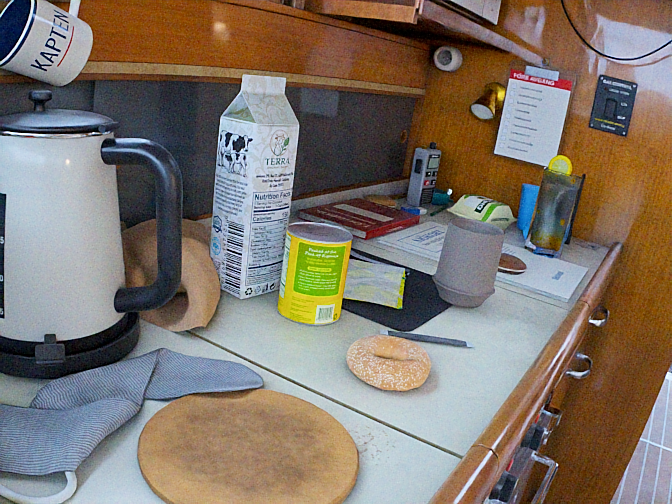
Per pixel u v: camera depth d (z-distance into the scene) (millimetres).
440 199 1398
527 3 1255
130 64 683
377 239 1050
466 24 1038
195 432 440
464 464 441
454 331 724
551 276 993
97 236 490
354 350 585
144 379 500
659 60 1140
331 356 614
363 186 1316
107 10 622
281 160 676
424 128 1466
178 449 417
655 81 1157
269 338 630
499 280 938
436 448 488
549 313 835
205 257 707
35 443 387
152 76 721
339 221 1062
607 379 1376
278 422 472
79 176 459
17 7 500
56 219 455
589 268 1104
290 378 560
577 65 1237
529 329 767
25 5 503
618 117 1216
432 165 1325
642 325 1303
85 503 357
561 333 717
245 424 462
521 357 682
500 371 640
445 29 1145
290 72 964
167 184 482
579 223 1327
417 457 472
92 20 610
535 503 724
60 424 413
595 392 1399
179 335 602
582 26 1207
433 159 1320
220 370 546
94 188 476
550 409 874
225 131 668
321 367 589
